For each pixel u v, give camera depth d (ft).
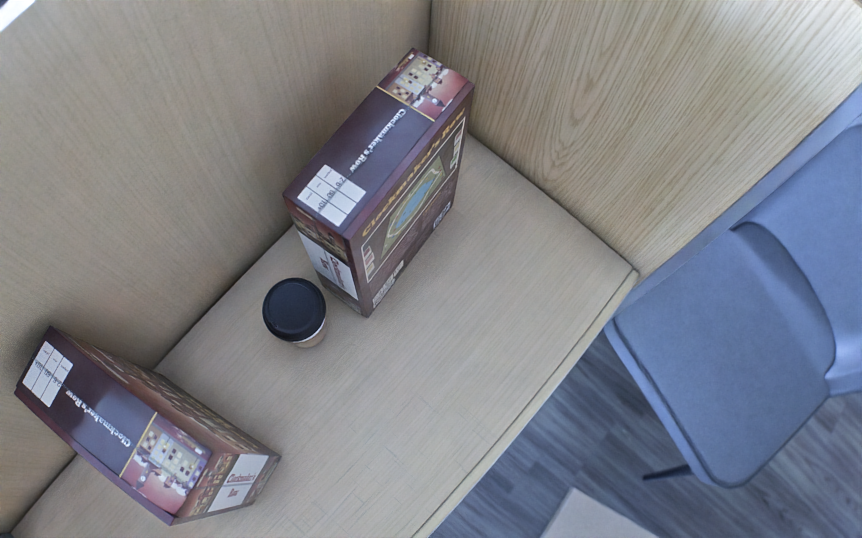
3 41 0.819
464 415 2.165
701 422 3.389
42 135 1.045
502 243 2.397
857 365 3.210
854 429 4.856
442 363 2.228
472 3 1.875
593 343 5.132
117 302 1.692
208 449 1.296
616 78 1.663
